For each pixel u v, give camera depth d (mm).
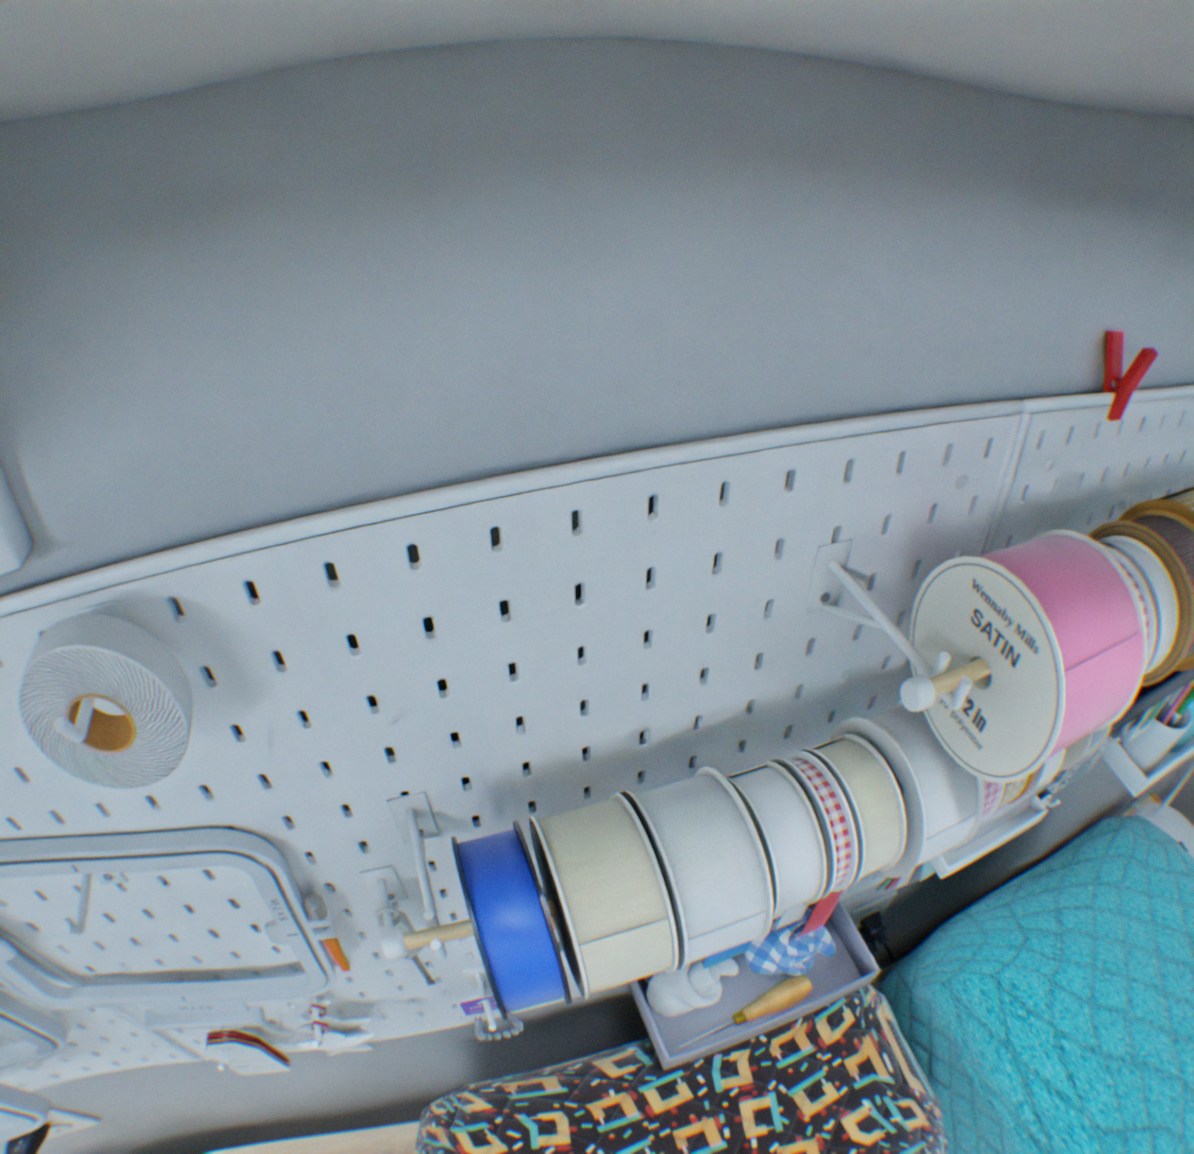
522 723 373
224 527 255
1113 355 329
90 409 208
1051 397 325
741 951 496
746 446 282
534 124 201
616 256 239
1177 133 261
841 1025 552
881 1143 455
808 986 513
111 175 165
